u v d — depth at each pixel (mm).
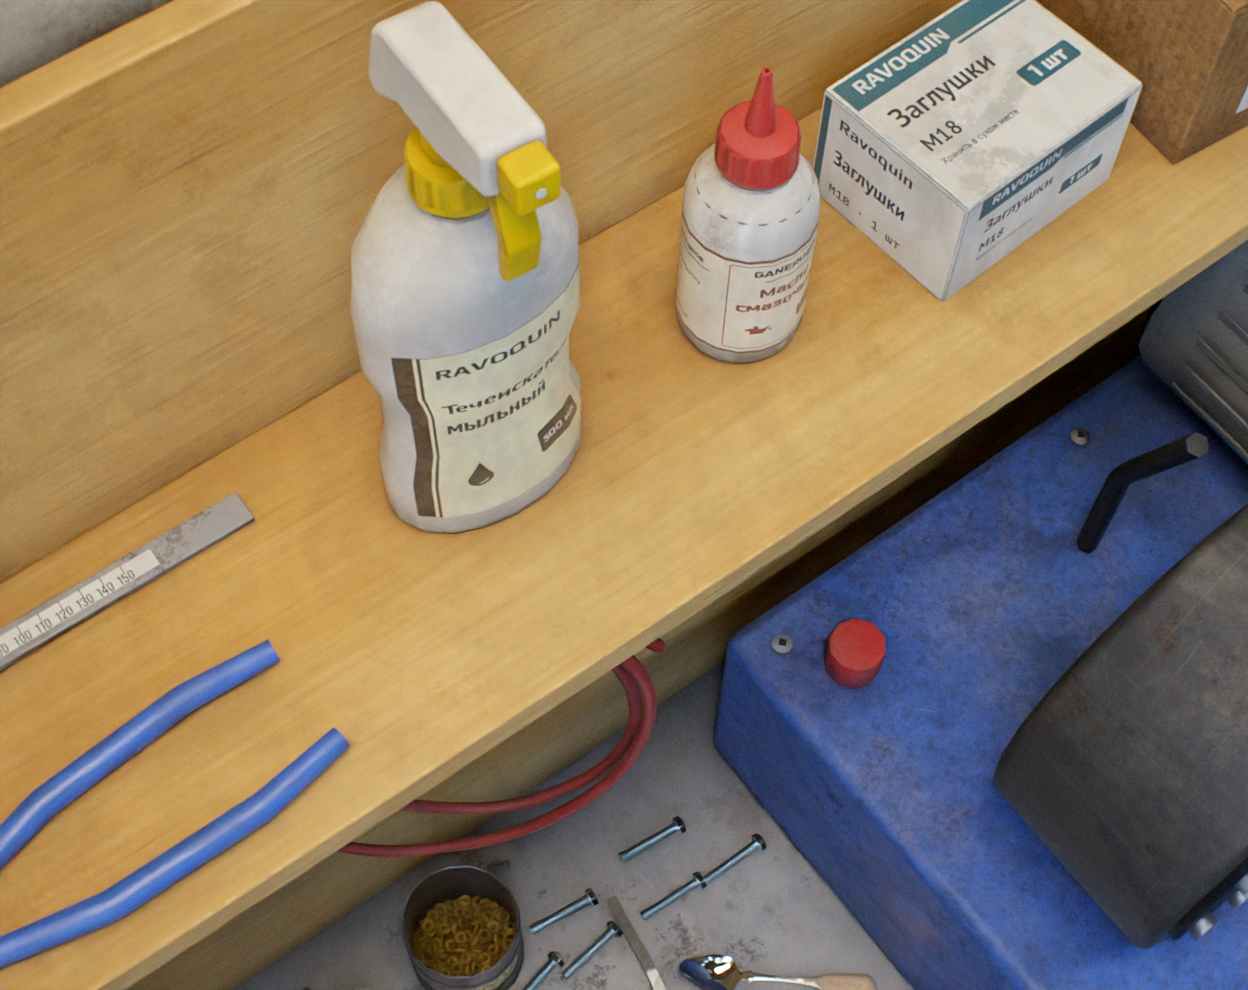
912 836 1181
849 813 1227
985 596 1272
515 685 734
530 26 704
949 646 1252
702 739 1428
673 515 775
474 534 769
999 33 827
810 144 881
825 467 788
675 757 1420
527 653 741
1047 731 988
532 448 734
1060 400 1517
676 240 850
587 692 1315
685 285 784
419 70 557
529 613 750
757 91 692
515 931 1327
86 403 703
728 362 815
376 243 620
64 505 744
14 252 615
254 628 745
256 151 658
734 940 1346
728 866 1367
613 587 757
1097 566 1285
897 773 1204
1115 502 1224
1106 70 817
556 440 746
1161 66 849
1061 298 837
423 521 755
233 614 748
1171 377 1283
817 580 1279
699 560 764
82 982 668
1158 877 957
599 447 792
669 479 784
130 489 766
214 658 738
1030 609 1267
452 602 752
